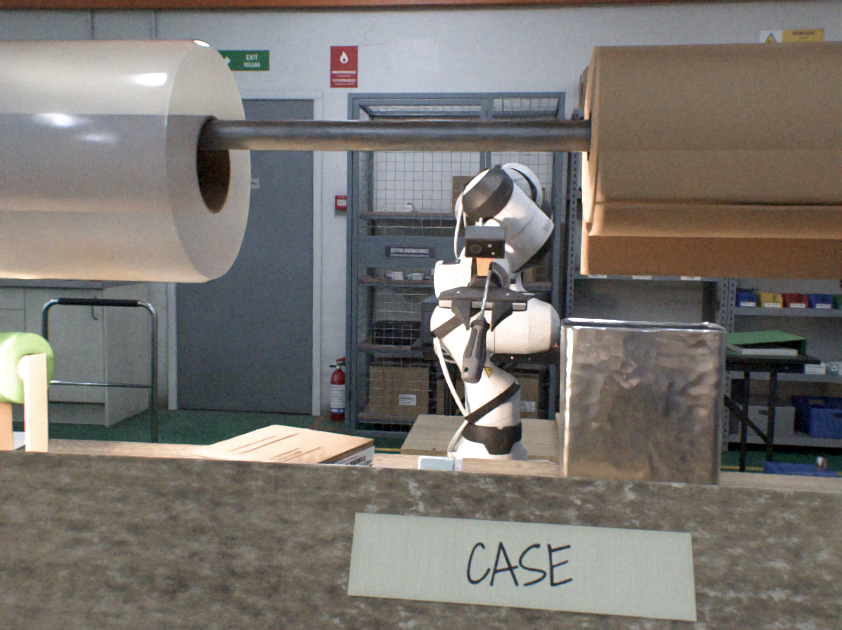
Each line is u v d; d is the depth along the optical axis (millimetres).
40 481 403
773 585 353
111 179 605
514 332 1592
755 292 4849
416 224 5317
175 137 616
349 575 371
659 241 718
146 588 378
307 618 366
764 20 4958
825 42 606
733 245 711
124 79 611
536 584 362
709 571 357
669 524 366
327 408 5500
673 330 1093
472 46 5173
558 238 4529
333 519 382
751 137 578
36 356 1139
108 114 602
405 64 5232
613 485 375
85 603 378
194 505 391
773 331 3550
